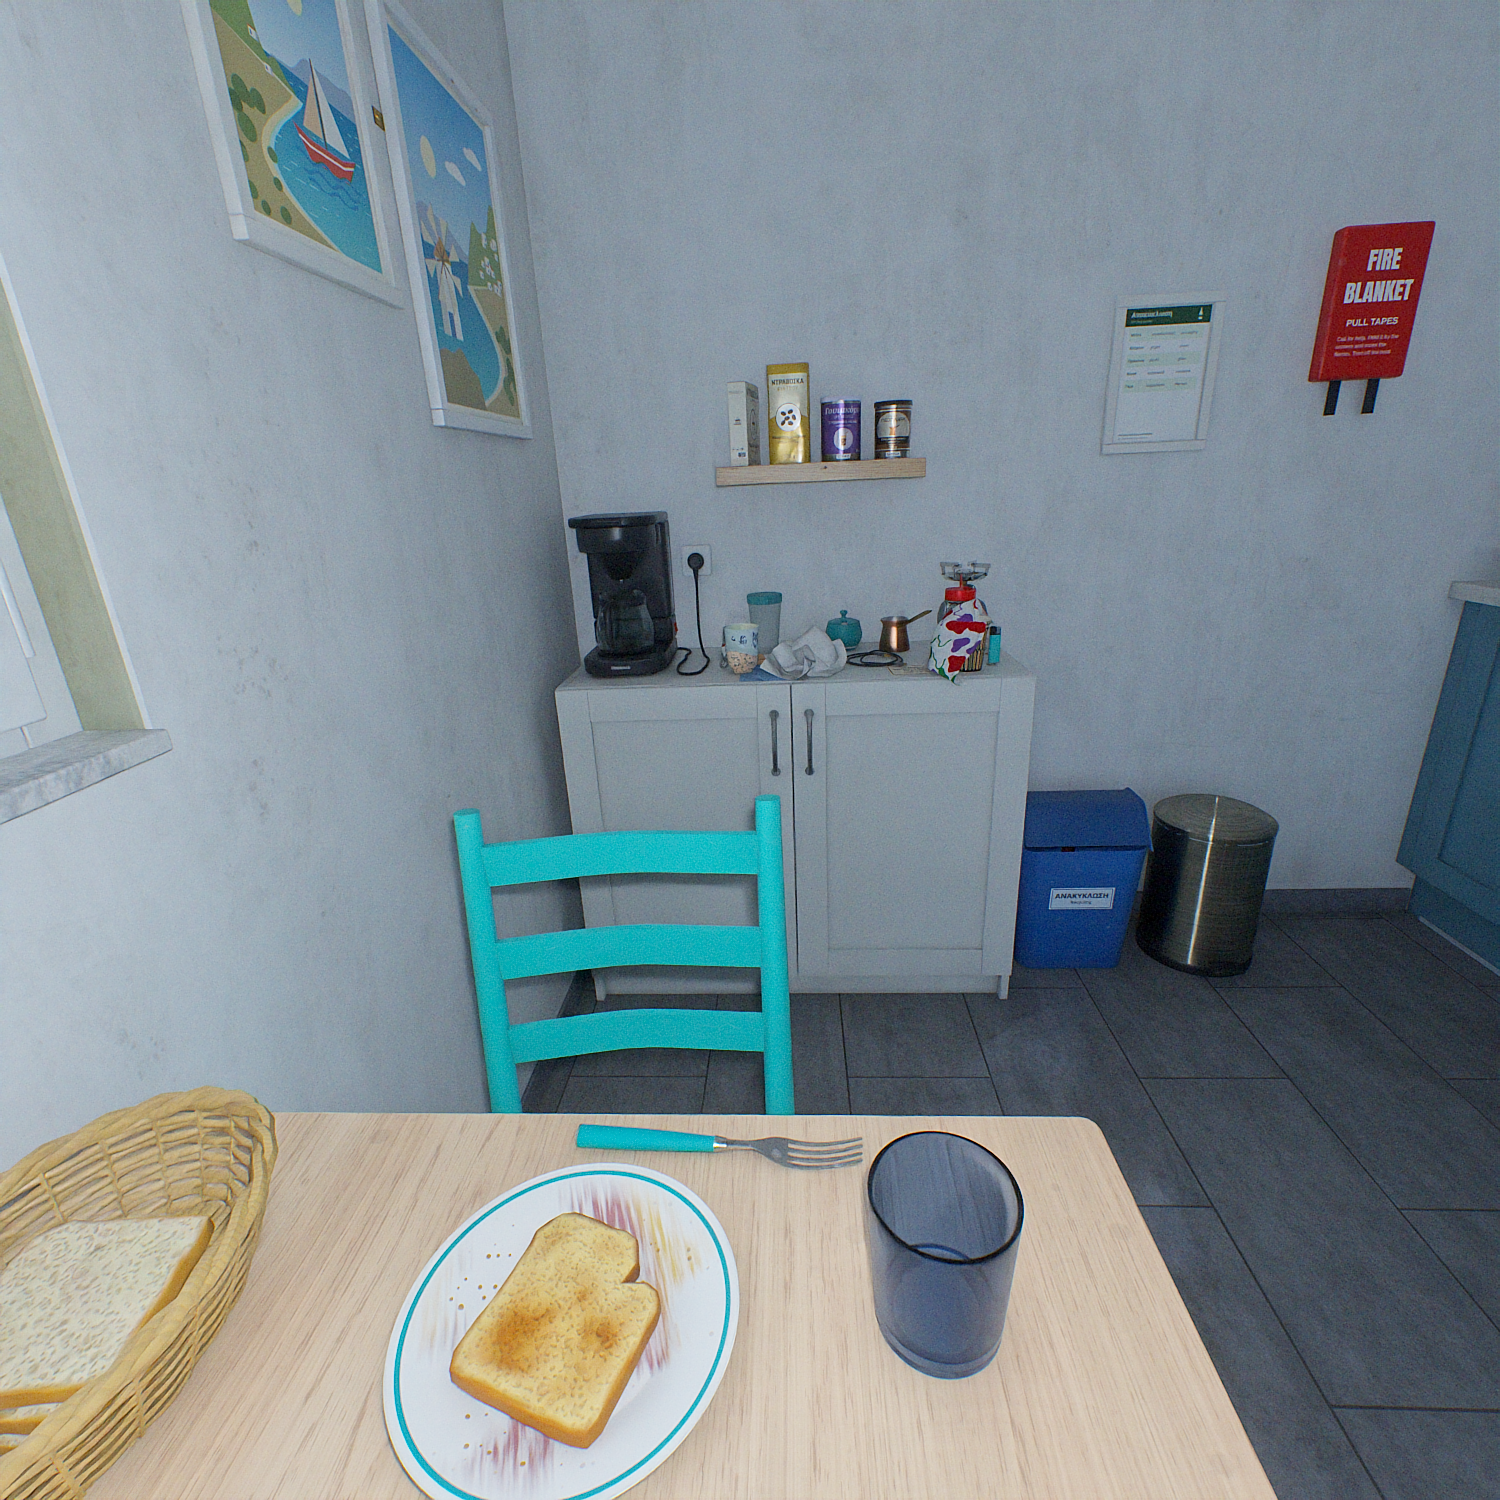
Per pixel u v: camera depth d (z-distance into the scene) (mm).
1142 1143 1437
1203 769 2025
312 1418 398
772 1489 361
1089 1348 413
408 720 1110
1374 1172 1358
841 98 1581
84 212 614
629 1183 502
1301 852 2090
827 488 1838
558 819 1795
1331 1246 1234
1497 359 1678
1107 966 1936
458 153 1301
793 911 1771
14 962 546
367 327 1026
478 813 840
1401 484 1771
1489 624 1782
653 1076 1657
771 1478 365
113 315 639
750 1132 560
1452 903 1977
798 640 1669
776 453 1727
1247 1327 1125
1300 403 1726
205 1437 392
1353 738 1977
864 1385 401
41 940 566
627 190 1655
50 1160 476
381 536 1048
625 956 900
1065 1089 1570
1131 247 1643
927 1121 563
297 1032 850
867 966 1811
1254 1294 1169
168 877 681
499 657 1459
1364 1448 982
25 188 567
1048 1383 398
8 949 542
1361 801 2033
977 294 1687
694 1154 544
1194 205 1612
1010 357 1725
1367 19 1497
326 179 928
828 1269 461
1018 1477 362
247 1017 774
